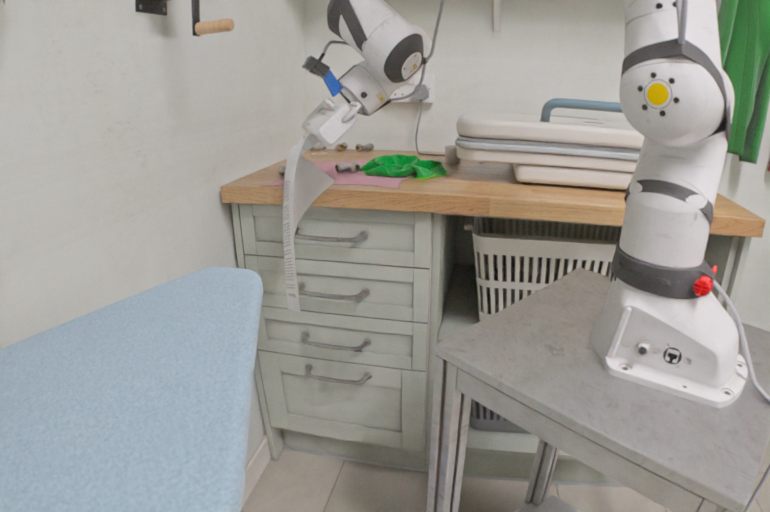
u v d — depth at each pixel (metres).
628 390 0.500
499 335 0.628
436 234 1.016
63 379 0.330
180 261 0.906
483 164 1.255
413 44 0.702
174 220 0.877
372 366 1.149
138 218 0.769
